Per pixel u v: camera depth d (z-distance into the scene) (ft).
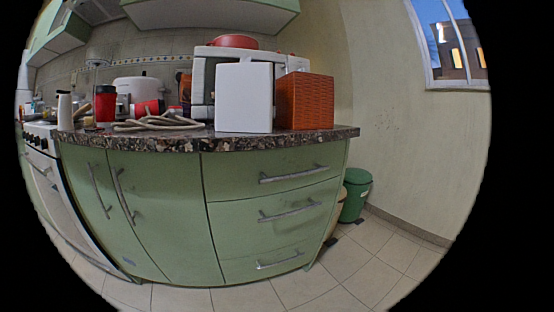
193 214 0.954
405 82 2.199
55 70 1.188
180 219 0.921
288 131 1.112
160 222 0.866
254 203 1.098
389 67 2.615
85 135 0.565
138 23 1.934
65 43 1.046
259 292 1.134
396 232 1.530
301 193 1.232
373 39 2.930
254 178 1.085
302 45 3.365
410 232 1.187
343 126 1.365
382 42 2.659
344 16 3.773
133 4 1.351
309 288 1.077
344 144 1.362
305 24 3.381
